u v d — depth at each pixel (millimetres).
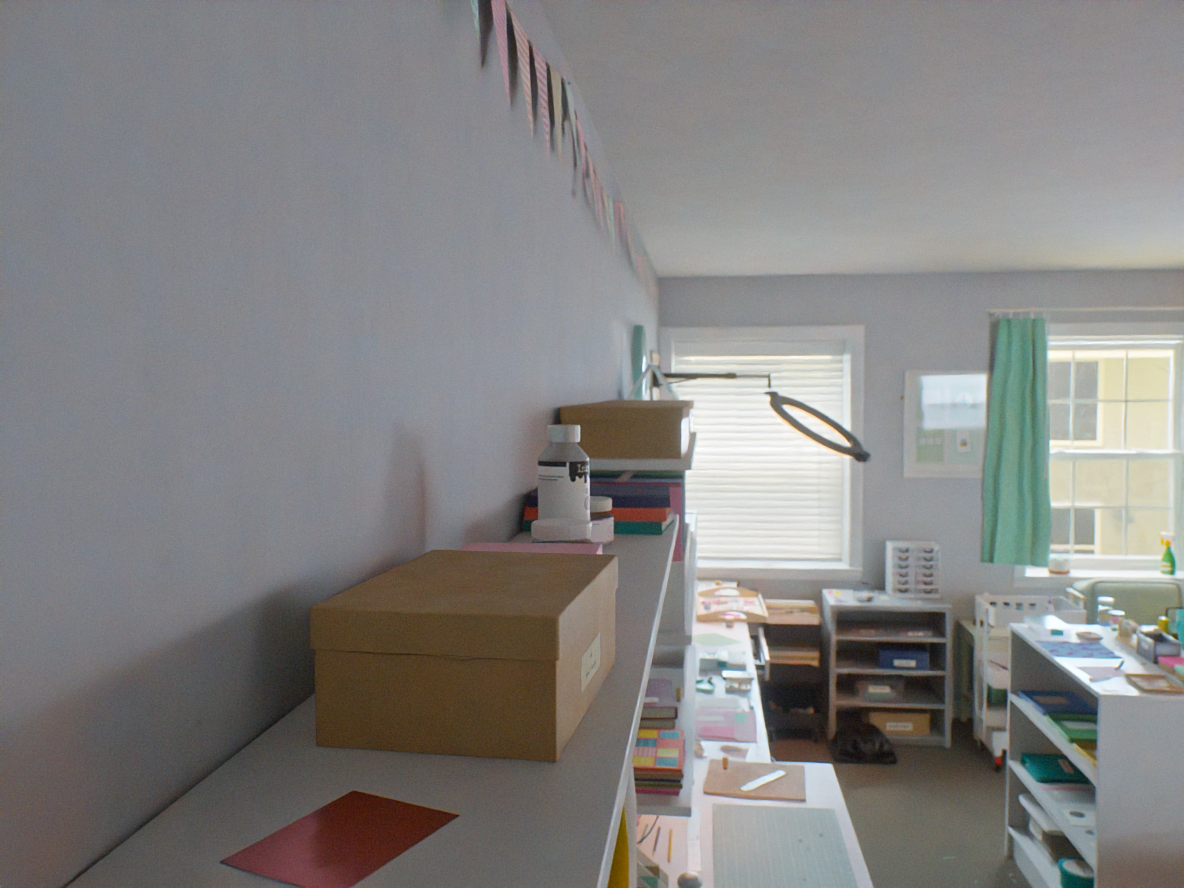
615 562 720
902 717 5099
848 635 5095
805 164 2763
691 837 2353
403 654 552
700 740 3035
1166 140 2508
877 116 2276
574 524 977
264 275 599
